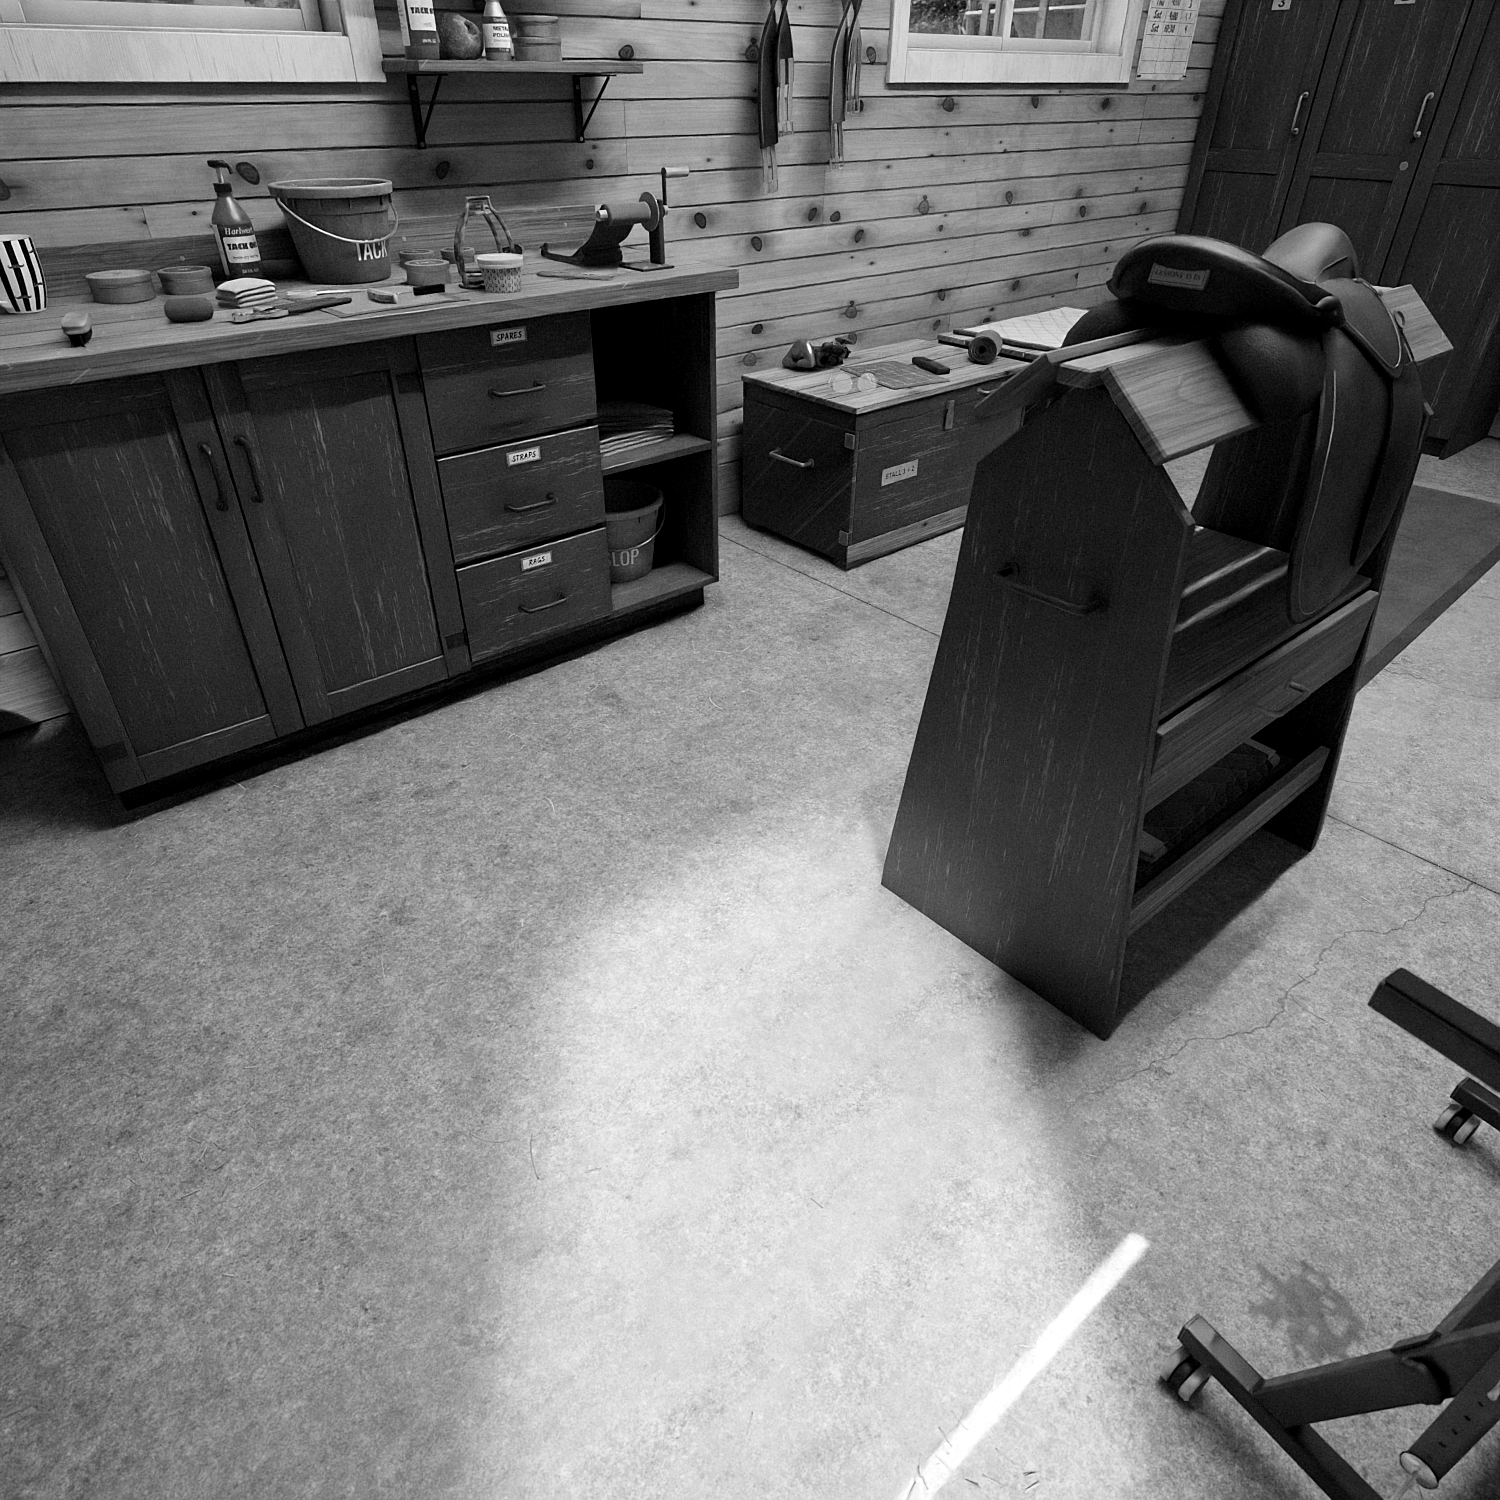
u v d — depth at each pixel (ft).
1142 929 5.789
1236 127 13.386
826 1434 3.625
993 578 4.383
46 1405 3.706
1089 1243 4.222
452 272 7.386
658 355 8.500
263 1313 3.983
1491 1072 2.391
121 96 6.353
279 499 6.263
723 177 9.402
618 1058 5.025
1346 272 4.377
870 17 9.682
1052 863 4.925
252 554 6.280
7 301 5.982
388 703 7.675
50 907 5.950
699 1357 3.845
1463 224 11.922
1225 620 5.056
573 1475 3.519
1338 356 4.067
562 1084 4.895
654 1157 4.561
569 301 6.768
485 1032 5.164
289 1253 4.188
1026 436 4.150
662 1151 4.587
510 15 7.617
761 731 7.563
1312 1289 4.060
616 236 7.559
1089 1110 4.769
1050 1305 4.007
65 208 6.419
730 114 9.166
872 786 6.970
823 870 6.226
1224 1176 4.480
